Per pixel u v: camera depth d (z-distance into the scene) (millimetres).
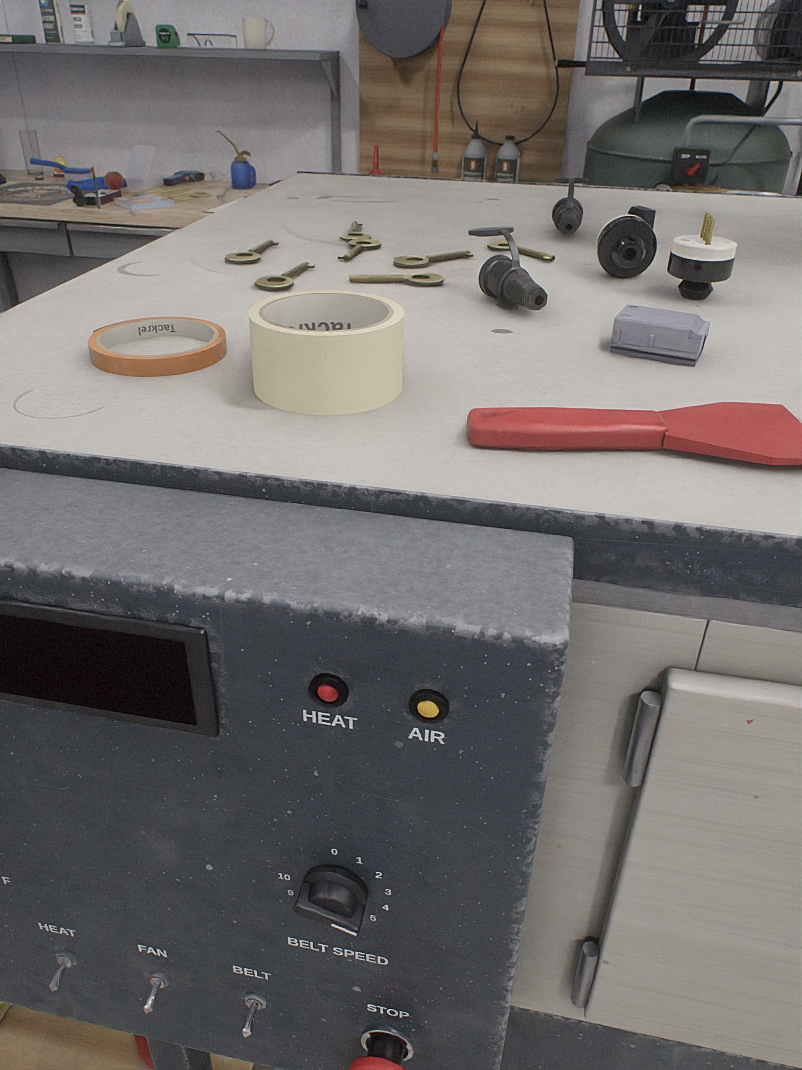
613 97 2891
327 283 736
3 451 440
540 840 514
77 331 611
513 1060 651
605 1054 620
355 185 1192
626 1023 564
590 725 457
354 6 2911
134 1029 573
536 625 335
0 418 475
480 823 392
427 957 457
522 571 368
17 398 501
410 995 480
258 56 2812
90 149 3363
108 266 774
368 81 2999
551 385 534
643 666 429
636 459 444
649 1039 598
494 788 377
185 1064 867
